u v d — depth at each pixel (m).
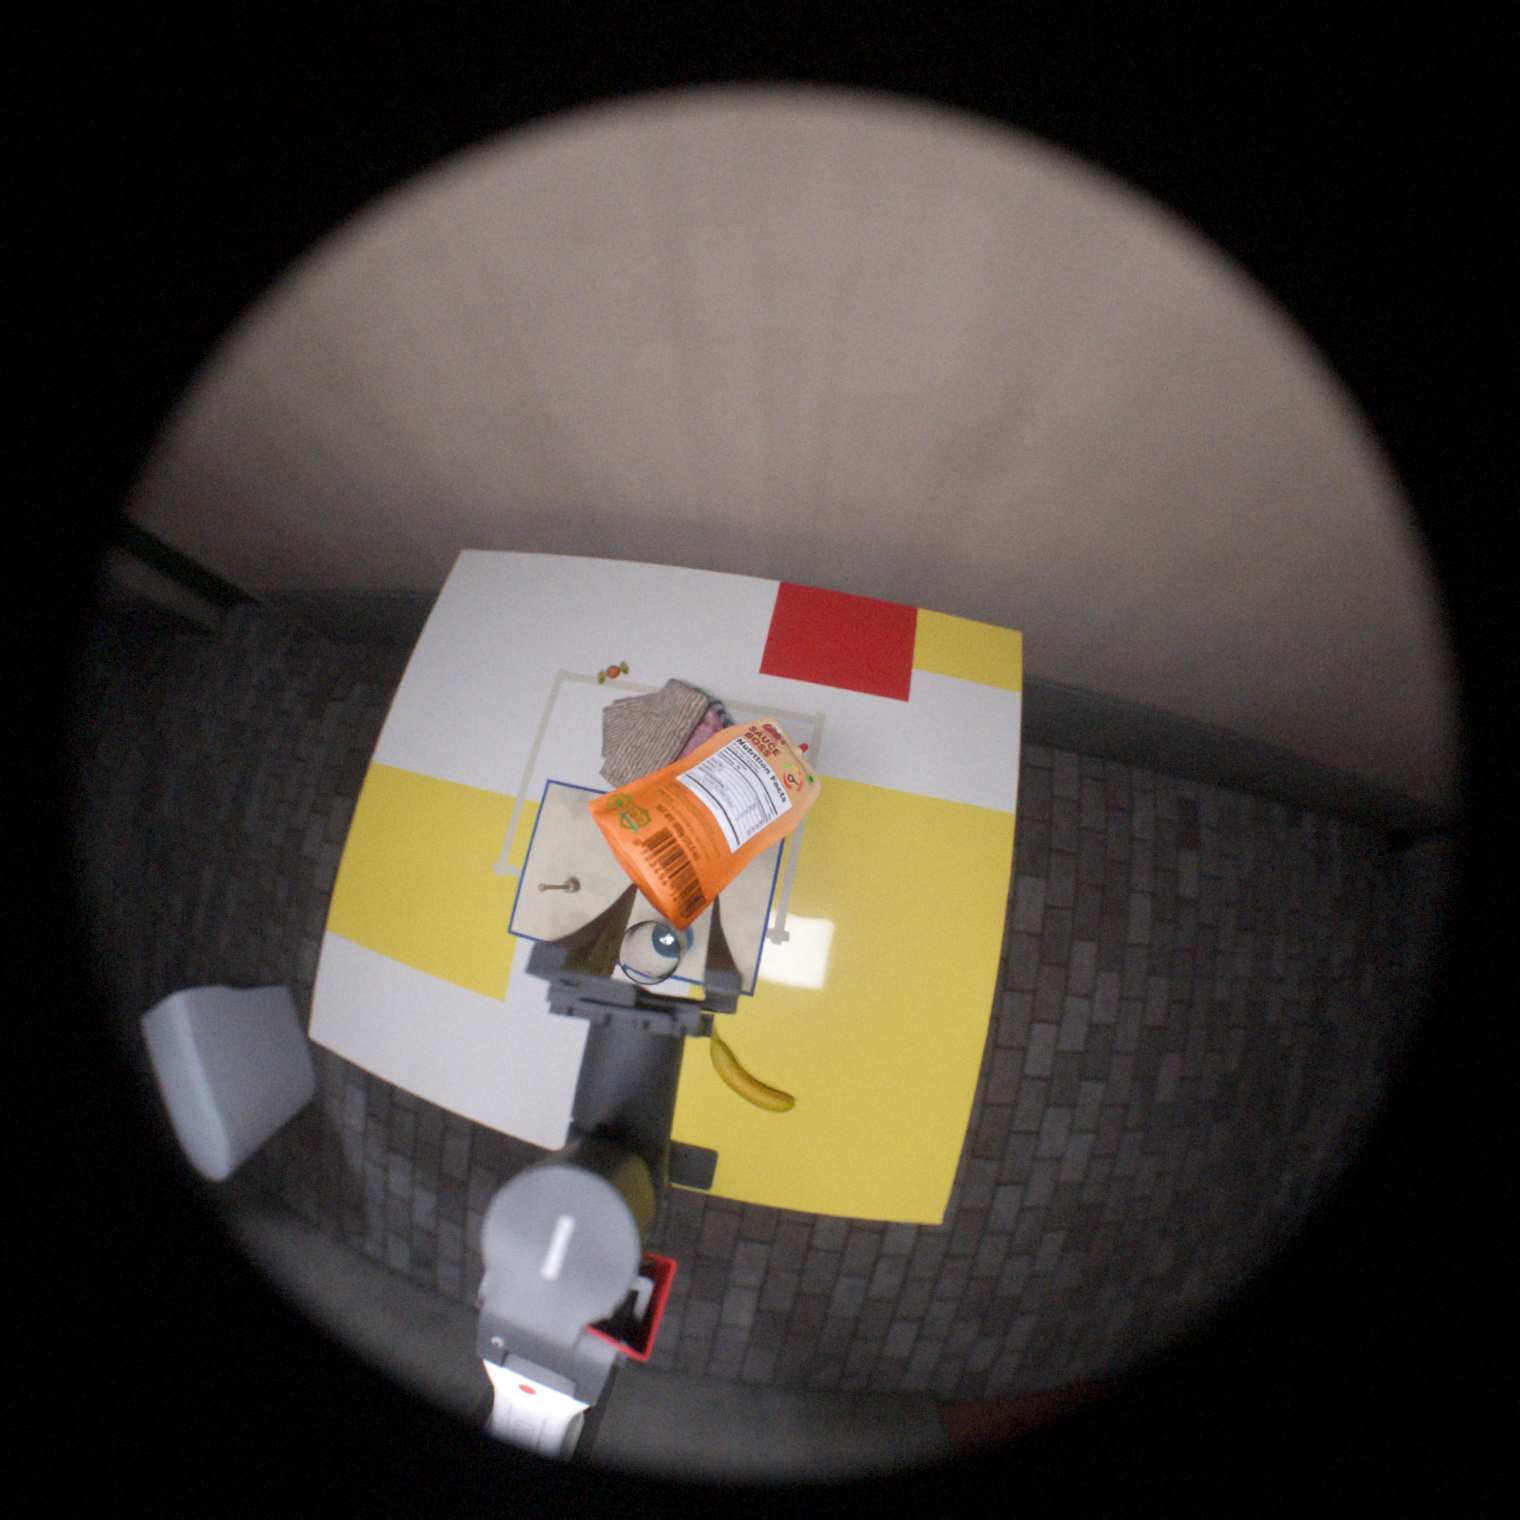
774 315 0.407
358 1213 1.098
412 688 0.741
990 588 0.811
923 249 0.305
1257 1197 1.055
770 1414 0.858
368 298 0.353
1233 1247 1.008
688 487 0.707
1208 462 0.418
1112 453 0.468
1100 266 0.266
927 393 0.470
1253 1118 1.147
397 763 0.708
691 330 0.435
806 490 0.676
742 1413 0.854
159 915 1.336
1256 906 1.342
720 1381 0.974
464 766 0.706
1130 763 1.447
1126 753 1.373
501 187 0.256
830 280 0.357
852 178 0.251
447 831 0.681
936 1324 1.035
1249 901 1.347
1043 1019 1.284
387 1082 1.231
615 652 0.749
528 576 0.790
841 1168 0.565
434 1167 1.166
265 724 1.542
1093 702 1.108
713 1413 0.842
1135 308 0.290
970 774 0.697
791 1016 0.618
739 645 0.749
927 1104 0.585
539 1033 0.611
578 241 0.326
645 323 0.429
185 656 1.658
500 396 0.538
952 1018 0.614
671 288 0.383
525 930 0.643
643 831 0.287
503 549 0.939
